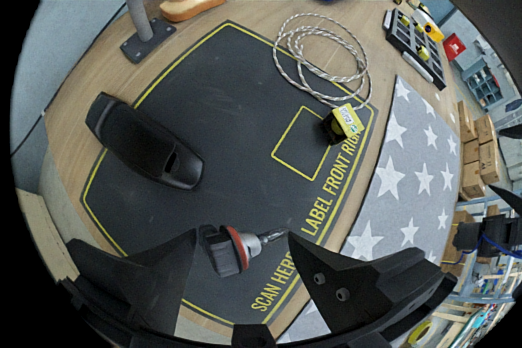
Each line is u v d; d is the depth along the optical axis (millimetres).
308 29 258
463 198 1218
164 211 127
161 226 120
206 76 186
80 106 119
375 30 332
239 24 228
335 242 160
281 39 239
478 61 2117
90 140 117
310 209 165
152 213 122
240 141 172
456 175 248
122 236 99
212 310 98
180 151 132
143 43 171
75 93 118
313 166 182
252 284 123
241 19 236
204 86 181
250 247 79
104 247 82
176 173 125
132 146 114
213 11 231
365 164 202
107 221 96
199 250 124
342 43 268
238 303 110
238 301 111
